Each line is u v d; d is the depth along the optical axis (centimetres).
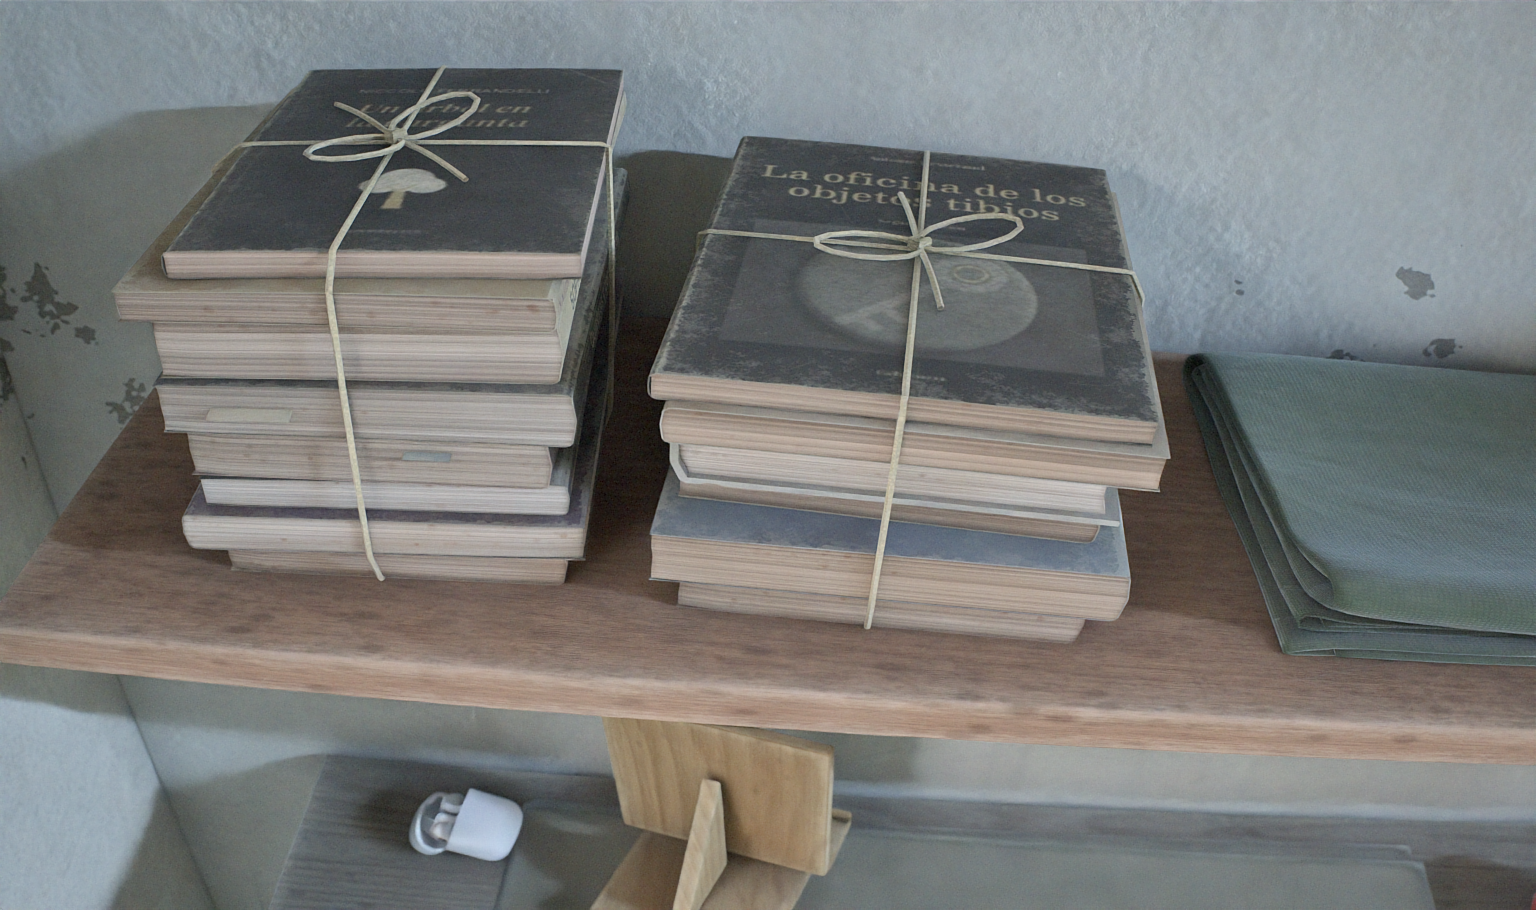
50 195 67.1
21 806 81.0
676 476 50.7
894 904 86.3
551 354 45.1
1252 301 65.0
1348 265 62.8
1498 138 57.0
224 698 93.8
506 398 45.7
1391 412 59.4
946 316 47.2
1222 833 90.4
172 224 47.5
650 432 60.6
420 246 43.4
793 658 49.6
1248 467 56.5
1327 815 91.9
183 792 102.4
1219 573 53.4
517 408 46.0
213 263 43.6
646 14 58.2
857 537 48.0
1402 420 59.1
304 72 61.4
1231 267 63.8
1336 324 65.2
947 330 46.5
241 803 102.5
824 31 58.0
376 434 47.1
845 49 58.5
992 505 46.7
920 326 46.6
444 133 51.0
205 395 46.3
